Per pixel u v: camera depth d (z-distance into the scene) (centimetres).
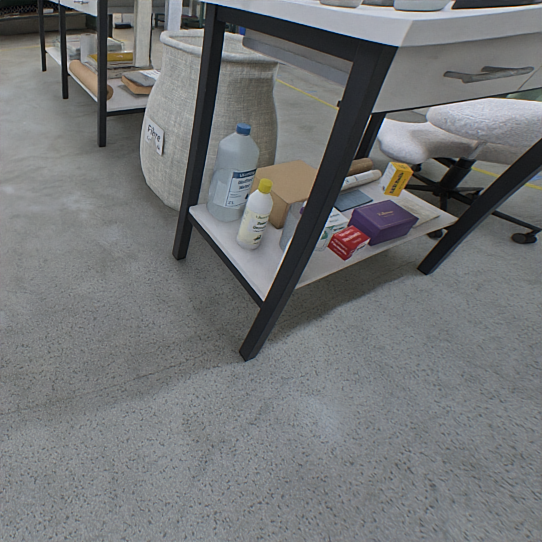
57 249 131.6
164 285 116.0
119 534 59.3
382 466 66.4
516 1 43.9
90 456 72.3
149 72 209.9
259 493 63.6
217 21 80.1
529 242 121.9
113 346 97.7
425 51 46.1
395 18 37.0
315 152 193.0
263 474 66.4
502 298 102.1
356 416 74.6
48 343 98.9
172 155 137.3
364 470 65.9
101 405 83.0
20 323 104.7
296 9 50.7
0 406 82.7
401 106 51.6
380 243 93.0
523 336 91.3
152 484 66.5
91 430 77.6
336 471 65.9
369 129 124.3
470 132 113.8
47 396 85.3
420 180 150.2
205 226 104.1
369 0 60.6
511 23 40.7
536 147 83.5
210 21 80.9
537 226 132.5
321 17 46.6
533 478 66.3
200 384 86.2
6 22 505.4
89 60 235.8
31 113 241.5
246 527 59.3
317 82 319.8
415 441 70.0
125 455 72.2
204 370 89.6
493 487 64.7
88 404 83.3
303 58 63.7
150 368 91.3
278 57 70.3
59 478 68.2
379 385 80.3
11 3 488.8
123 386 87.3
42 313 107.8
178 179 138.8
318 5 49.0
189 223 116.3
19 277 120.3
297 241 67.1
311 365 87.1
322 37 52.7
